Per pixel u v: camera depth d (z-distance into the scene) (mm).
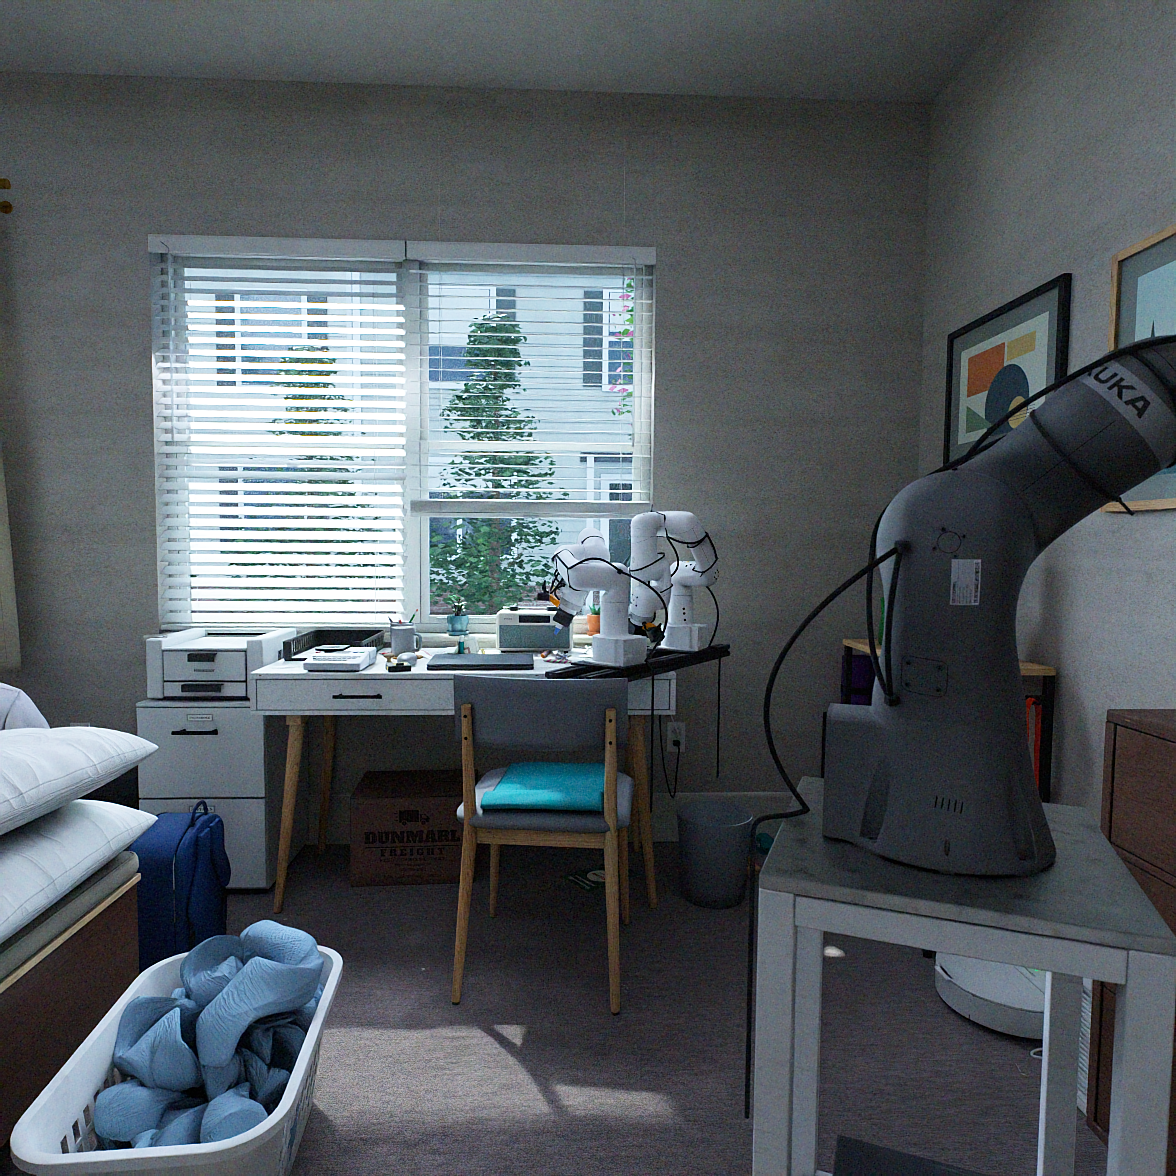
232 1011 1365
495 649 2884
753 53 2608
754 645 2986
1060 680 2137
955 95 2713
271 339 2873
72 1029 1483
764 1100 869
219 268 2815
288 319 2839
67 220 2781
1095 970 746
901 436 2962
